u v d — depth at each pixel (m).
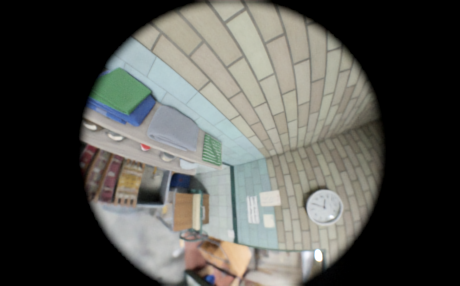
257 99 0.377
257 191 0.926
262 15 0.114
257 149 0.833
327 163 0.624
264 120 0.500
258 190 0.925
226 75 0.279
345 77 0.212
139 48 0.139
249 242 0.722
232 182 1.154
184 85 0.294
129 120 0.197
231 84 0.312
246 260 1.155
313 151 0.737
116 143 0.322
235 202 1.016
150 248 0.782
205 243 1.513
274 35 0.158
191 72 0.255
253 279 1.595
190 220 0.860
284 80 0.289
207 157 0.493
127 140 0.378
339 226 0.379
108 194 0.392
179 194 0.888
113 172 0.476
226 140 0.673
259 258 2.227
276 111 0.439
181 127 0.363
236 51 0.208
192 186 1.616
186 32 0.143
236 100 0.381
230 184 1.159
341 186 0.489
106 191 0.386
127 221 0.732
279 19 0.117
